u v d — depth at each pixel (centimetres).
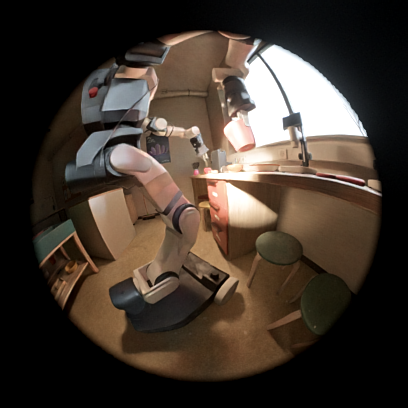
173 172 201.0
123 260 83.5
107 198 85.9
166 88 113.6
